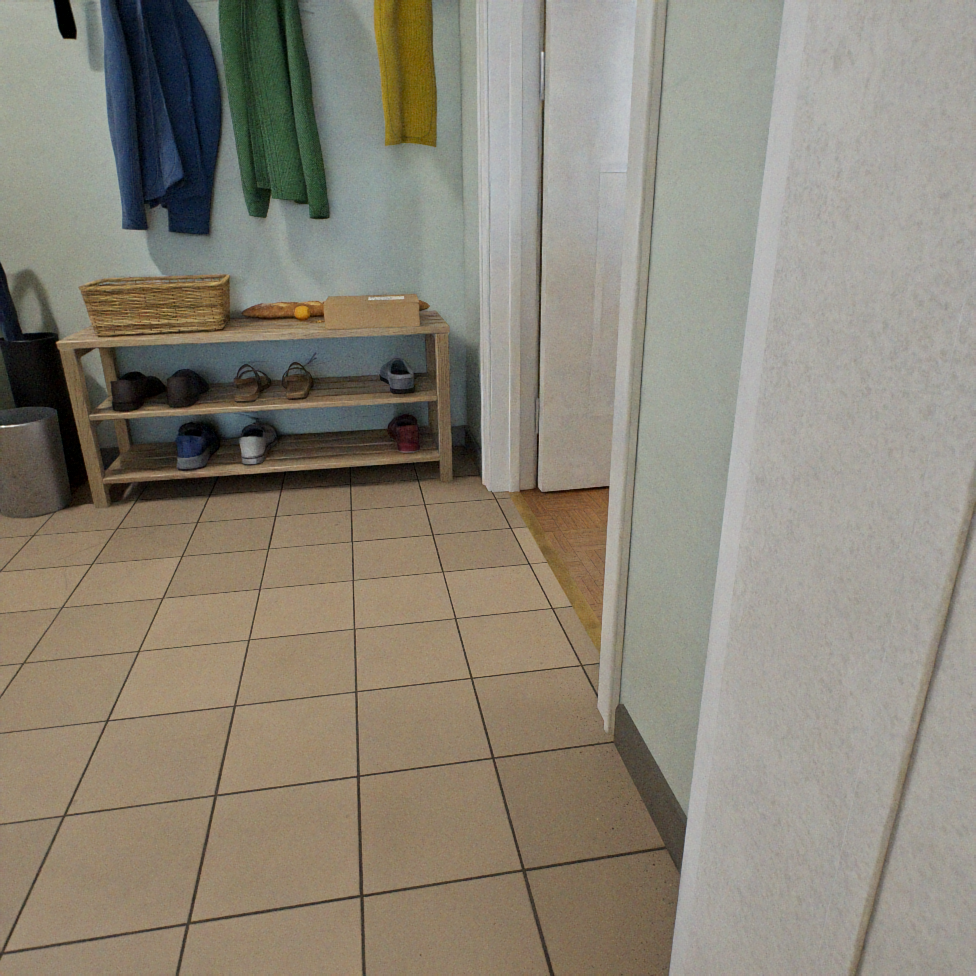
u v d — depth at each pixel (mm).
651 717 989
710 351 748
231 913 861
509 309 1903
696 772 618
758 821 415
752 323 457
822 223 321
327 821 987
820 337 328
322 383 2245
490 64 1697
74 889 894
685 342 803
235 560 1713
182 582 1617
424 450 2183
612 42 1684
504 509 1974
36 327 2142
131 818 996
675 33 772
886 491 291
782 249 354
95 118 1983
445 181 2190
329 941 827
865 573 307
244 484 2177
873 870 308
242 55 1885
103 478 1999
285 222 2156
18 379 2027
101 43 1925
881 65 279
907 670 280
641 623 1000
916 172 264
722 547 543
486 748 1114
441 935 831
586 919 847
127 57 1796
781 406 364
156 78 1862
